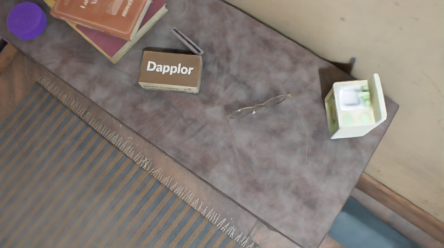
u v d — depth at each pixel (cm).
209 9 83.0
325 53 81.2
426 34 57.3
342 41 73.4
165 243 145.8
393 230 139.0
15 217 151.1
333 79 77.4
